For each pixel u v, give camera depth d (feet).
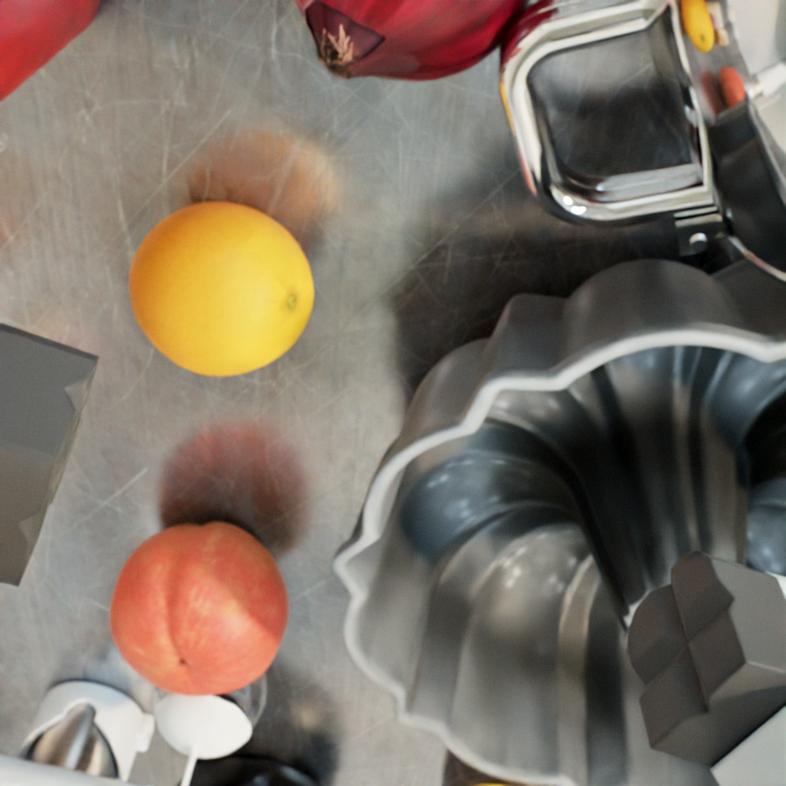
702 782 1.425
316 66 1.107
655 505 1.199
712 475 1.228
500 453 1.403
